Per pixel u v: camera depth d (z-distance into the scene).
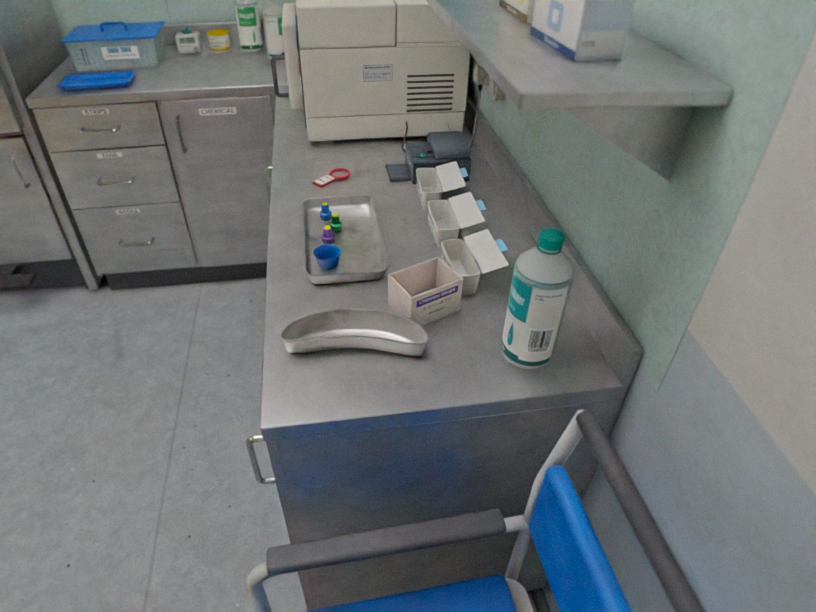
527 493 1.092
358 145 1.602
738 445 0.676
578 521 0.755
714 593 0.740
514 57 0.688
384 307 1.058
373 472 0.959
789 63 0.548
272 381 0.910
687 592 0.591
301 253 1.186
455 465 0.986
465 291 1.076
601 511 1.068
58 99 1.882
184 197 2.217
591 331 1.010
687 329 0.760
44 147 2.062
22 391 2.031
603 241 0.972
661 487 0.854
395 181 1.437
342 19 1.388
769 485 0.628
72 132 1.962
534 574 1.355
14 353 2.178
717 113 0.660
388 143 1.617
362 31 1.414
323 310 1.047
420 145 1.466
